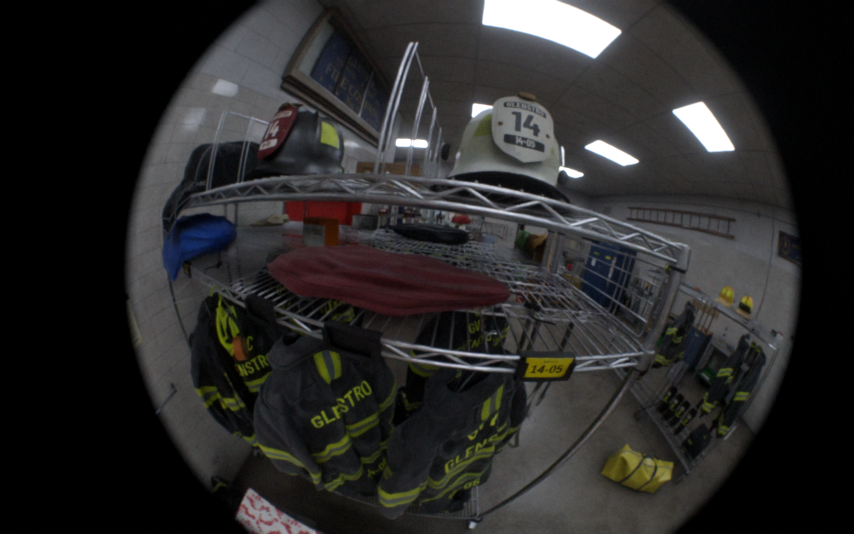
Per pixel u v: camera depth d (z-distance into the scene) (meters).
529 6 0.616
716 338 1.824
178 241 0.153
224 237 0.298
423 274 0.354
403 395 1.293
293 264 0.278
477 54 1.485
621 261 5.151
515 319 4.228
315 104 1.167
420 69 0.216
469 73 1.910
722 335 1.668
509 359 0.241
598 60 1.022
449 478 0.440
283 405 0.297
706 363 1.910
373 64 1.583
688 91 0.574
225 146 0.224
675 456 0.724
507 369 0.248
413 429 0.357
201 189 0.190
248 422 0.381
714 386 0.657
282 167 0.273
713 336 1.928
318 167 0.348
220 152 0.213
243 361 0.433
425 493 0.429
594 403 1.983
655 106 1.205
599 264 5.945
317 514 0.414
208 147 0.178
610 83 1.293
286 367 0.314
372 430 0.586
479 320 1.038
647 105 1.287
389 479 0.286
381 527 0.530
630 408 1.769
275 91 0.682
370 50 1.319
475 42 1.272
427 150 0.406
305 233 0.568
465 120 3.513
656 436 1.169
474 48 1.381
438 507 0.493
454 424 0.367
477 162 0.303
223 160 0.233
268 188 0.317
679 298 3.229
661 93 0.928
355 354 0.229
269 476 0.481
